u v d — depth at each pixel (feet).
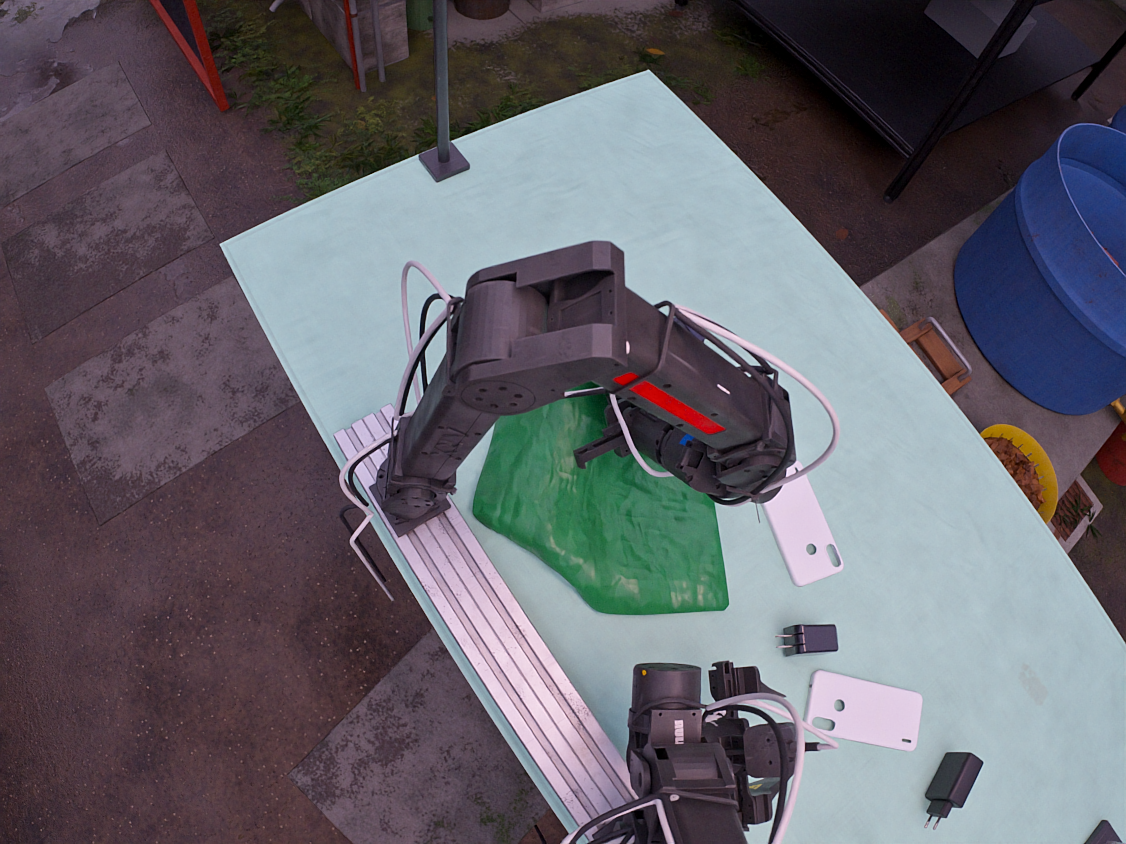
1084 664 2.755
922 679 2.661
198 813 4.172
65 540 4.755
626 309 1.414
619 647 2.593
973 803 2.473
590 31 7.606
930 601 2.798
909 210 7.085
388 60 6.974
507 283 1.468
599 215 3.374
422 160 3.349
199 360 5.450
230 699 4.510
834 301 3.346
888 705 2.572
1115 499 6.000
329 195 3.249
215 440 5.209
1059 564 2.938
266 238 3.116
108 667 4.455
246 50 6.915
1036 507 4.317
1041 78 7.499
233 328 5.597
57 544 4.733
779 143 7.210
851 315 3.326
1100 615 2.860
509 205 3.336
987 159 7.699
